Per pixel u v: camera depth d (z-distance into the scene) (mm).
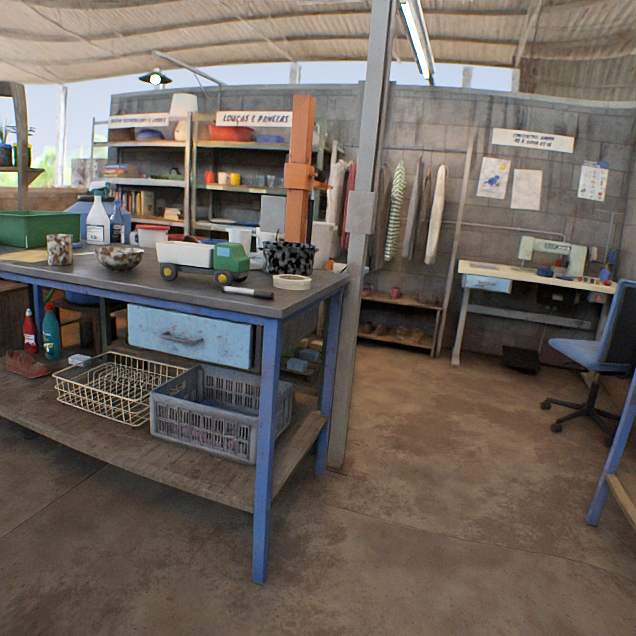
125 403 1627
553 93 14157
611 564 1332
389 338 3402
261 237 2162
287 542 1380
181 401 1337
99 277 1127
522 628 1087
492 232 3339
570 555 1355
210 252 1126
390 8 1380
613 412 2554
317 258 1915
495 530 1492
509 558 1348
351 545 1390
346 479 1742
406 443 2056
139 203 3926
